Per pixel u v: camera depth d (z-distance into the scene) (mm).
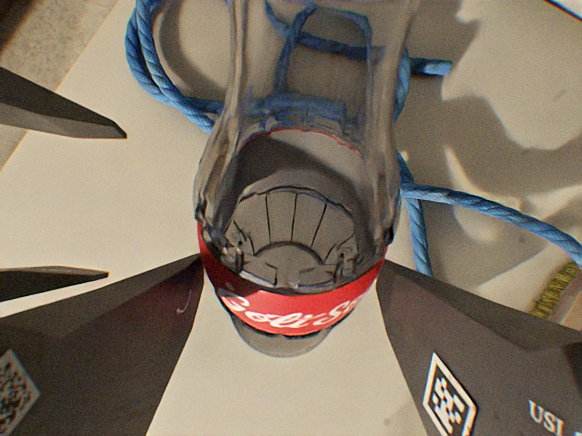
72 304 60
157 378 75
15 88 76
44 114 78
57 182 265
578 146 263
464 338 61
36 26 318
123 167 265
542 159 262
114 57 272
